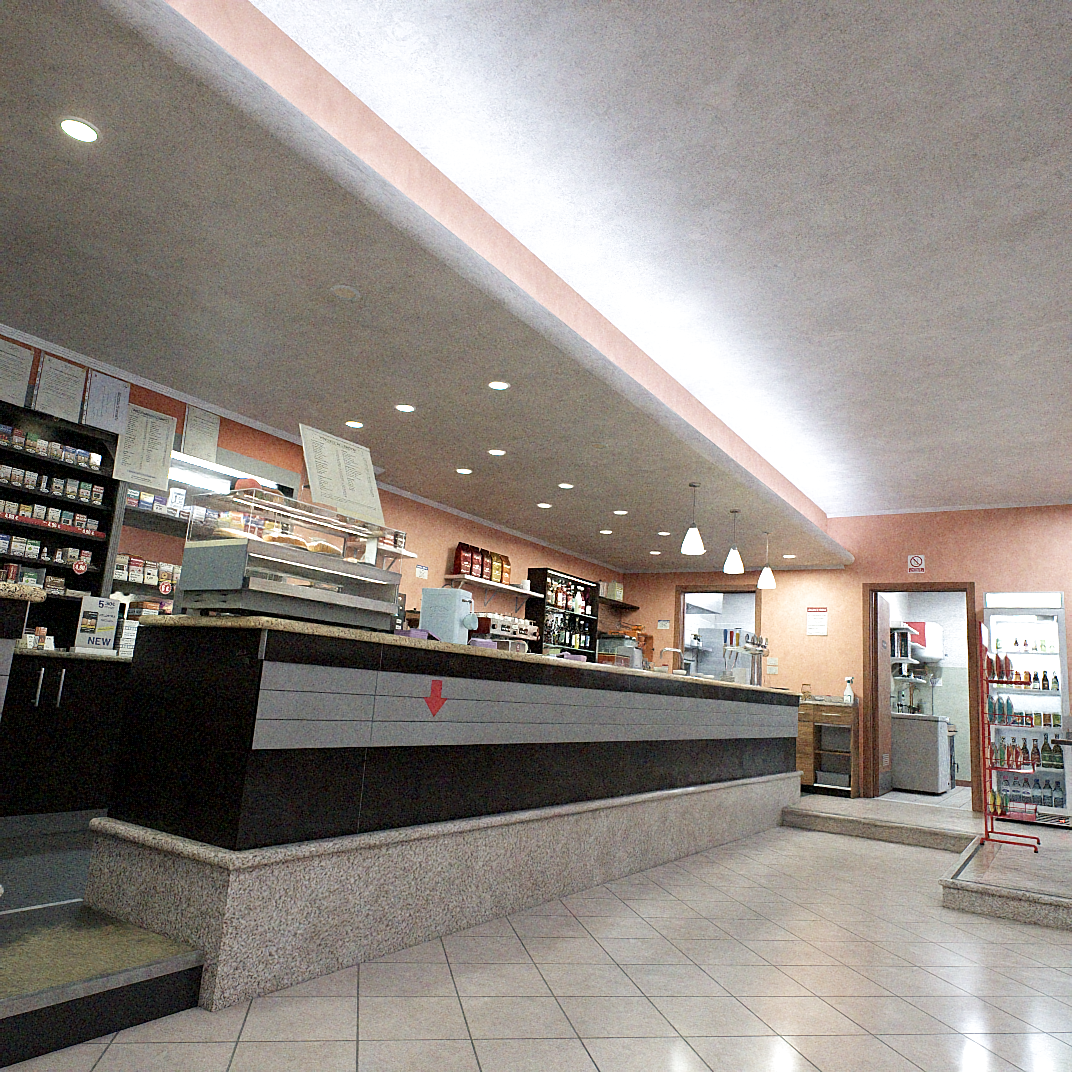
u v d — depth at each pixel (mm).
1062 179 3137
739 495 6006
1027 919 3916
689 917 3570
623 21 2552
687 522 7030
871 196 3323
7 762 3486
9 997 1890
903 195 3302
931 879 4819
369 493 2993
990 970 3118
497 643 3630
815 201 3382
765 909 3811
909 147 3022
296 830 2532
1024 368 4814
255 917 2354
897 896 4293
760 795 6189
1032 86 2693
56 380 4077
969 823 6499
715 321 4505
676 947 3123
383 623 2956
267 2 2578
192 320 3660
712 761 5481
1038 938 3647
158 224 2882
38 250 3129
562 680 3855
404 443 5309
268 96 2278
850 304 4211
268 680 2450
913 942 3431
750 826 5969
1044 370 4821
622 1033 2284
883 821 6235
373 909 2749
